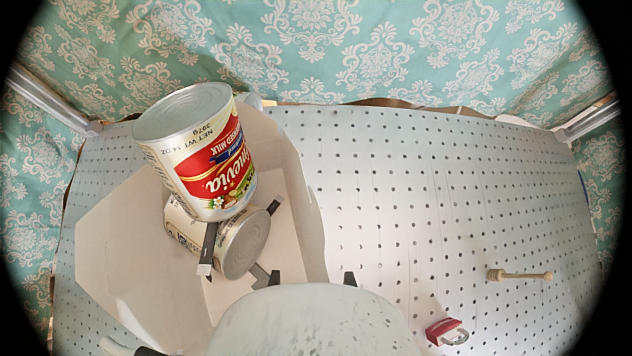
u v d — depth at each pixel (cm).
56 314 19.5
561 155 29.8
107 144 32.5
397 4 17.8
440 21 18.6
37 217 21.1
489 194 27.5
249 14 19.0
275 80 29.2
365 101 127.4
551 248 23.1
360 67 26.6
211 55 25.5
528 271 22.3
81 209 27.6
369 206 27.6
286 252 25.7
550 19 12.8
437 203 27.4
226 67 27.9
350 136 31.4
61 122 26.4
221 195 15.3
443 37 20.4
